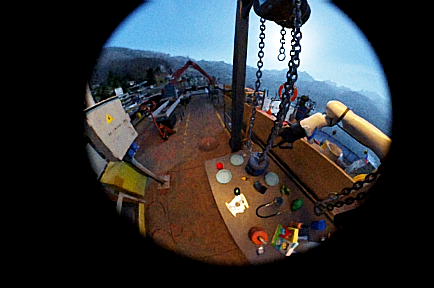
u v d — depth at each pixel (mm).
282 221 178
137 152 1009
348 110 113
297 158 460
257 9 84
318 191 250
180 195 672
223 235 279
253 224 192
